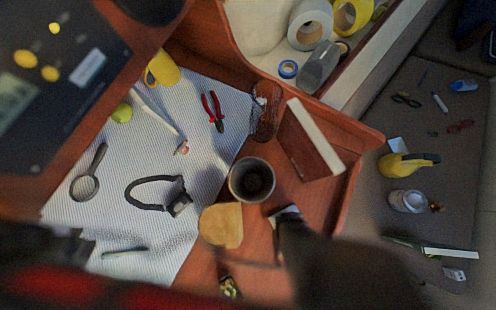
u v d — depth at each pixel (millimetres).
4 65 175
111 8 242
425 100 912
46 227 134
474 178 796
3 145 197
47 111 220
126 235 107
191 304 70
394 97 926
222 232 398
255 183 484
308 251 89
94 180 499
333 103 633
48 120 225
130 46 287
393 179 810
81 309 60
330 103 616
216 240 396
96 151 523
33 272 92
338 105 673
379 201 786
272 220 452
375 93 918
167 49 643
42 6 183
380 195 793
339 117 485
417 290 53
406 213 766
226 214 400
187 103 572
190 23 511
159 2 291
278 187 484
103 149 524
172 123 554
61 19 199
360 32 586
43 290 76
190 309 67
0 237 115
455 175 802
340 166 294
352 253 89
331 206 463
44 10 185
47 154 239
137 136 547
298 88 537
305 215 460
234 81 589
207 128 543
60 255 166
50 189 263
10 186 220
